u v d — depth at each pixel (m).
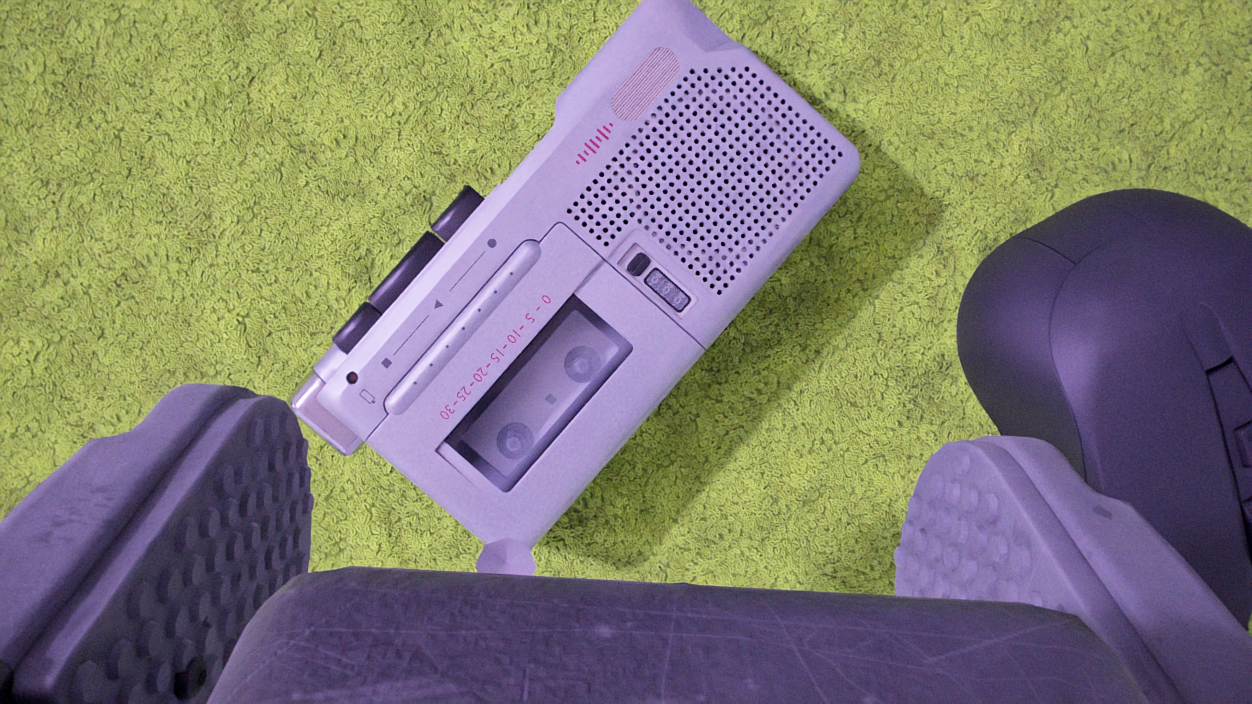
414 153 0.204
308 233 0.203
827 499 0.212
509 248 0.181
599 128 0.182
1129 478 0.179
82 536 0.072
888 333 0.212
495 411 0.193
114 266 0.201
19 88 0.199
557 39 0.205
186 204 0.202
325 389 0.182
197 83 0.201
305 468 0.111
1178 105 0.214
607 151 0.182
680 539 0.210
